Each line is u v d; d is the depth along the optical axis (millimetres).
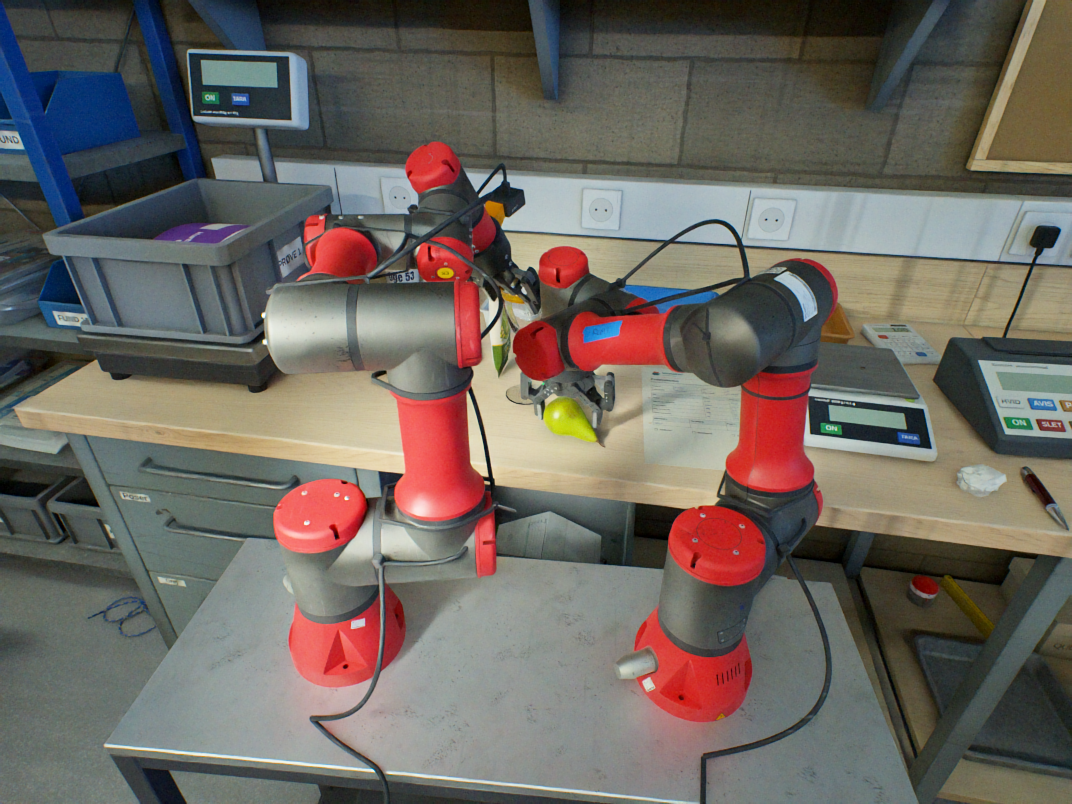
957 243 1245
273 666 696
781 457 628
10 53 1030
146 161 1519
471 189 756
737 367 503
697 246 1366
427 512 591
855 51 1161
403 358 514
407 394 532
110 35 1379
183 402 1051
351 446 951
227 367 1053
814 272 576
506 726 641
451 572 629
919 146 1223
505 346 1123
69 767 1412
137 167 1532
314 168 1391
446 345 510
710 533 594
